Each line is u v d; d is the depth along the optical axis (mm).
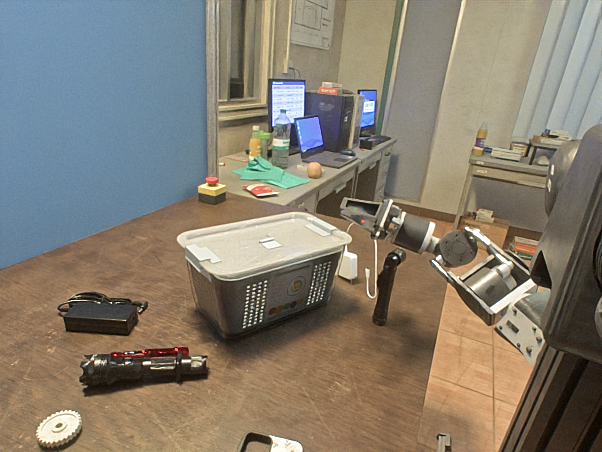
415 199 3853
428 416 1574
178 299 773
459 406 1636
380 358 662
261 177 1849
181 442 487
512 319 510
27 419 499
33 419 499
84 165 941
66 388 549
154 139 1128
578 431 354
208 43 1226
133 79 1011
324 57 3344
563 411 356
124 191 1072
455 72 3322
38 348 616
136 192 1113
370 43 3530
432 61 3407
